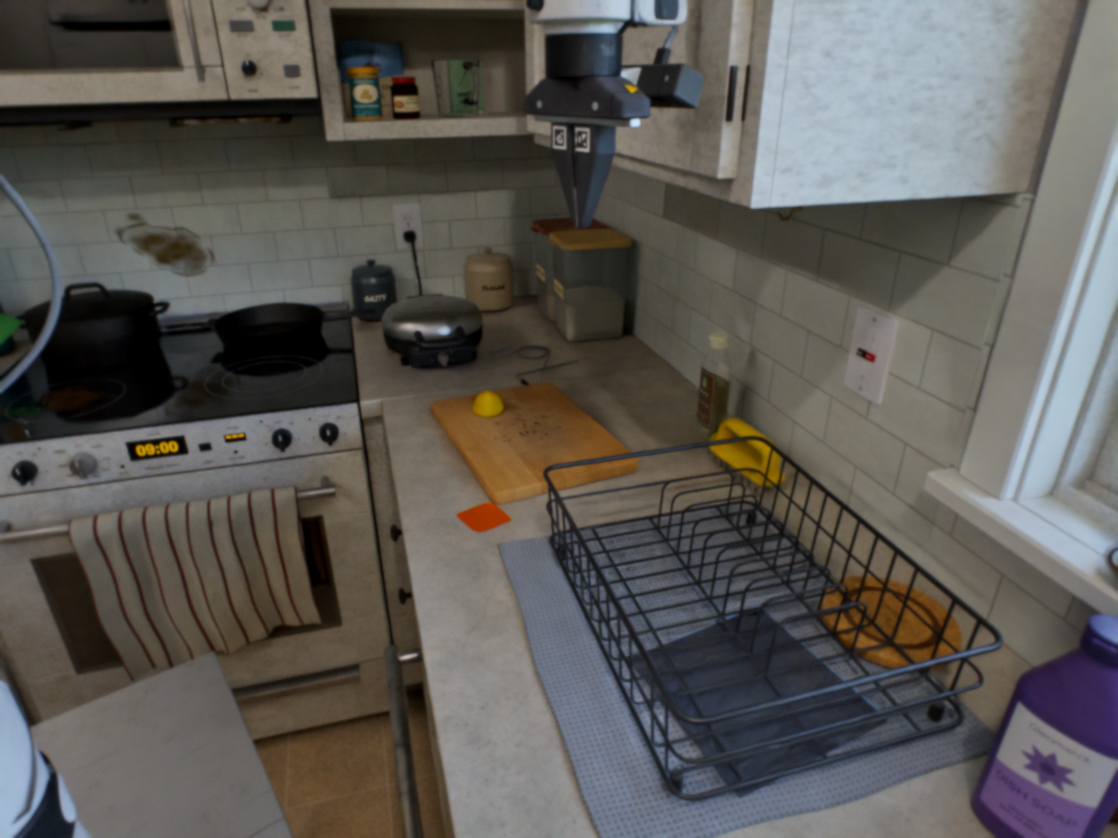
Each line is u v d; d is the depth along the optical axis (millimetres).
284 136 1720
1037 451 727
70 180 1639
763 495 1064
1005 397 731
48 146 1599
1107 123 598
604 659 769
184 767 673
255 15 1285
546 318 1863
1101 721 494
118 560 1325
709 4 607
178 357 1618
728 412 1327
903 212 847
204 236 1765
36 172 1614
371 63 1652
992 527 735
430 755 1710
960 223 769
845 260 958
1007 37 620
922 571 704
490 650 785
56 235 1677
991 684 731
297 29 1312
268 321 1824
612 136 577
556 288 1712
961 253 773
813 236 1018
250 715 1659
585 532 981
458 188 1882
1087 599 642
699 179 705
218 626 1428
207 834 612
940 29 600
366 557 1553
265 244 1812
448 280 1979
